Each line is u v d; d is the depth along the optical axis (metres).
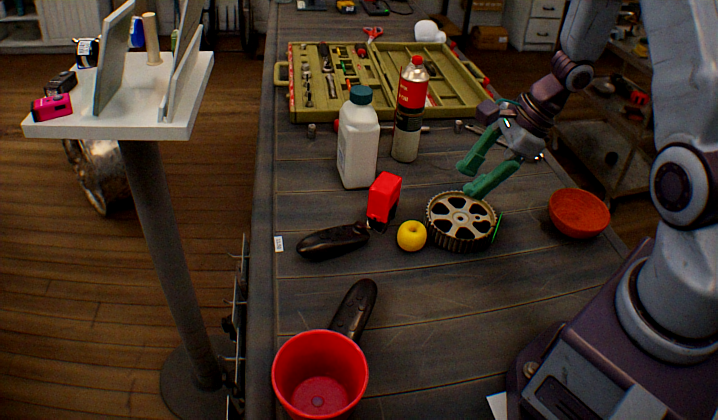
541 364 0.374
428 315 0.569
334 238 0.655
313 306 0.578
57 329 1.219
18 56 3.241
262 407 0.431
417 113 0.859
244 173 2.165
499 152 0.956
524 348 0.511
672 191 0.308
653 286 0.306
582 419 0.313
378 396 0.456
